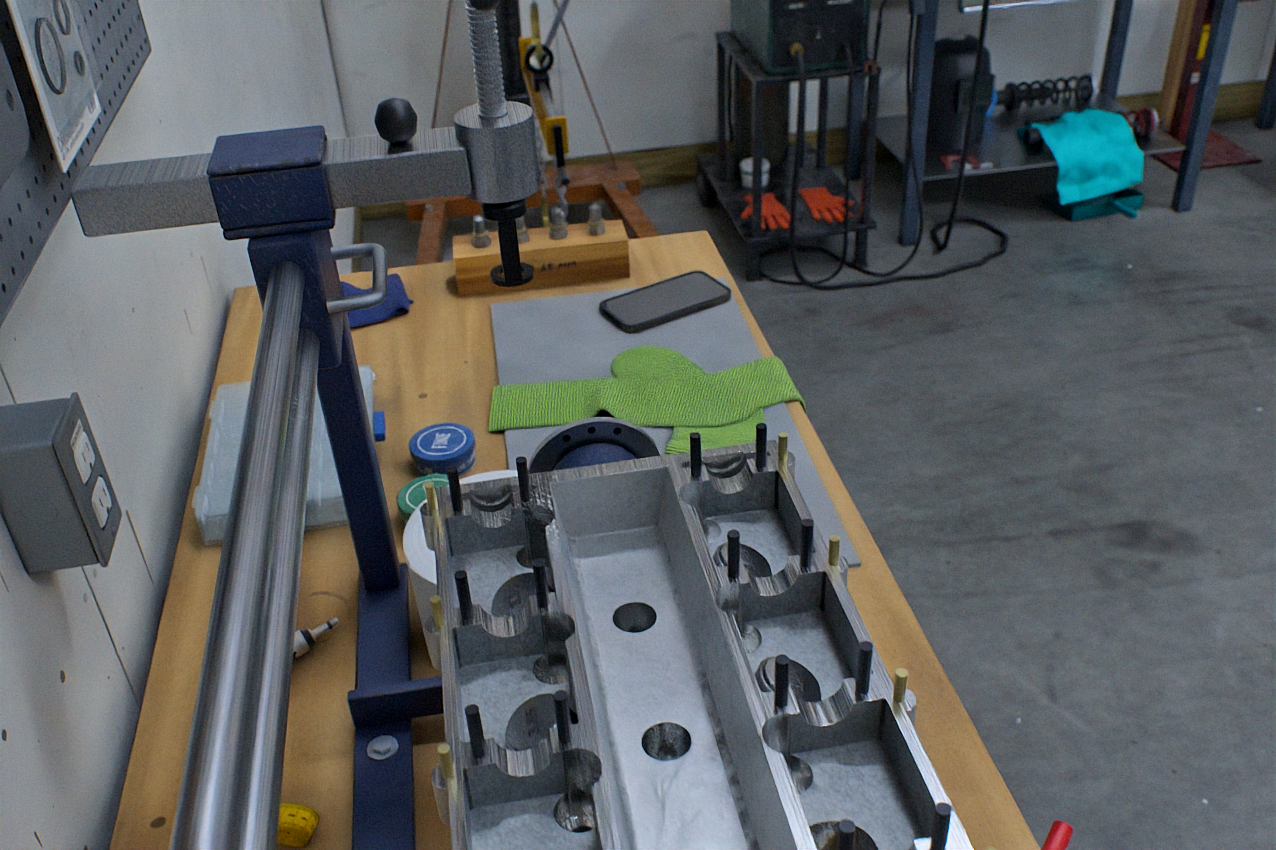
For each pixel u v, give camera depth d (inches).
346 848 33.79
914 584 93.08
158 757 36.91
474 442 48.37
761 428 29.22
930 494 102.29
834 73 123.20
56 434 30.45
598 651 27.52
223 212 29.61
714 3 147.52
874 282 133.48
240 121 75.16
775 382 52.31
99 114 42.38
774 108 144.40
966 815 33.63
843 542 43.40
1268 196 147.77
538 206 145.28
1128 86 163.15
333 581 43.32
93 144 41.18
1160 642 86.65
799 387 117.31
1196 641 86.55
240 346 58.05
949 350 121.59
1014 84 152.40
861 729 23.83
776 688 23.13
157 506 45.52
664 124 155.05
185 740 37.42
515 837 22.60
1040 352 120.37
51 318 37.03
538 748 23.37
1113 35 153.57
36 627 32.58
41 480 30.85
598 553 30.40
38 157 35.57
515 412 51.41
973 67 139.03
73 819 33.27
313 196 29.77
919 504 101.24
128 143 48.58
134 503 42.74
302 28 116.86
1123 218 144.76
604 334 56.85
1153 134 143.32
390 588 42.14
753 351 54.85
